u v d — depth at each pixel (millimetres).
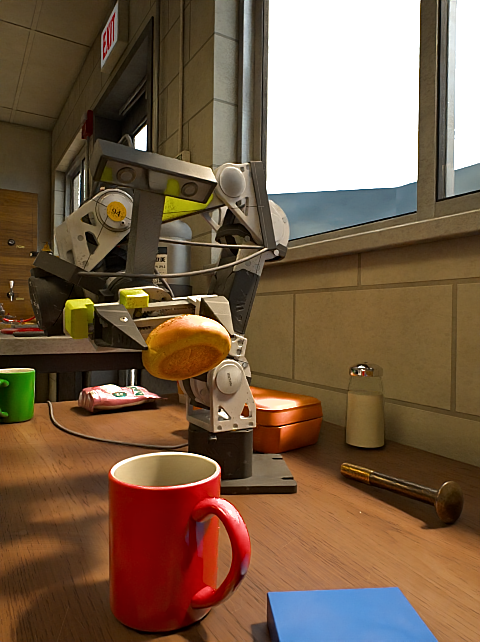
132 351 1217
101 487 555
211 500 302
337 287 942
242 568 285
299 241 1258
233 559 285
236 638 297
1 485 557
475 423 684
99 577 364
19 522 458
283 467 610
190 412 615
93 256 478
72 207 4012
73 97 3334
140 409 1025
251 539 430
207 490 312
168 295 473
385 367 832
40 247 4140
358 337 890
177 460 371
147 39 1975
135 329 388
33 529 444
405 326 795
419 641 268
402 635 273
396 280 813
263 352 1173
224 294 581
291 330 1073
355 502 521
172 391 1502
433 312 748
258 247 578
